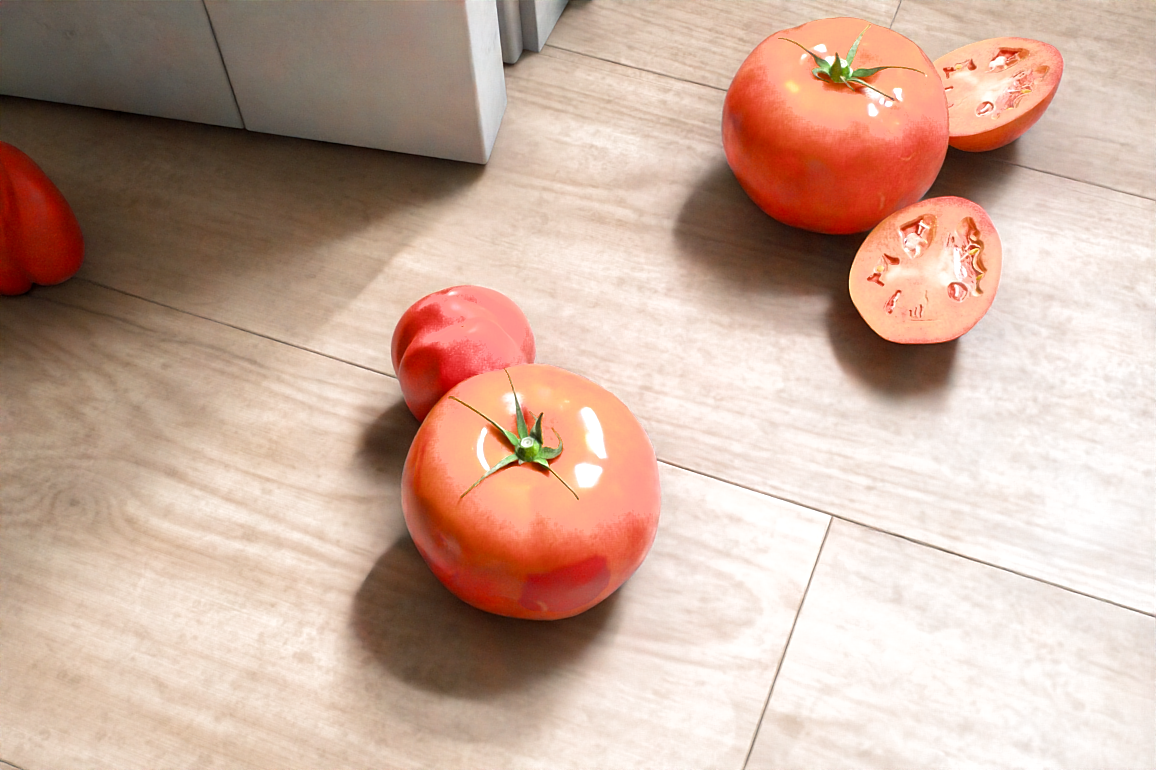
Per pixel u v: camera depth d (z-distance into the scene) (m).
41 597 0.563
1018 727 0.523
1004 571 0.554
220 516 0.578
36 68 0.667
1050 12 0.706
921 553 0.559
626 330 0.618
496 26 0.631
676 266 0.634
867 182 0.585
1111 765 0.515
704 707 0.531
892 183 0.589
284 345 0.620
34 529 0.578
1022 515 0.567
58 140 0.685
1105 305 0.616
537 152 0.671
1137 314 0.613
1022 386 0.597
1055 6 0.708
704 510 0.572
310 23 0.605
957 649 0.539
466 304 0.554
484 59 0.621
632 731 0.527
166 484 0.587
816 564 0.559
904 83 0.585
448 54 0.603
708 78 0.691
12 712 0.539
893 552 0.560
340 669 0.543
